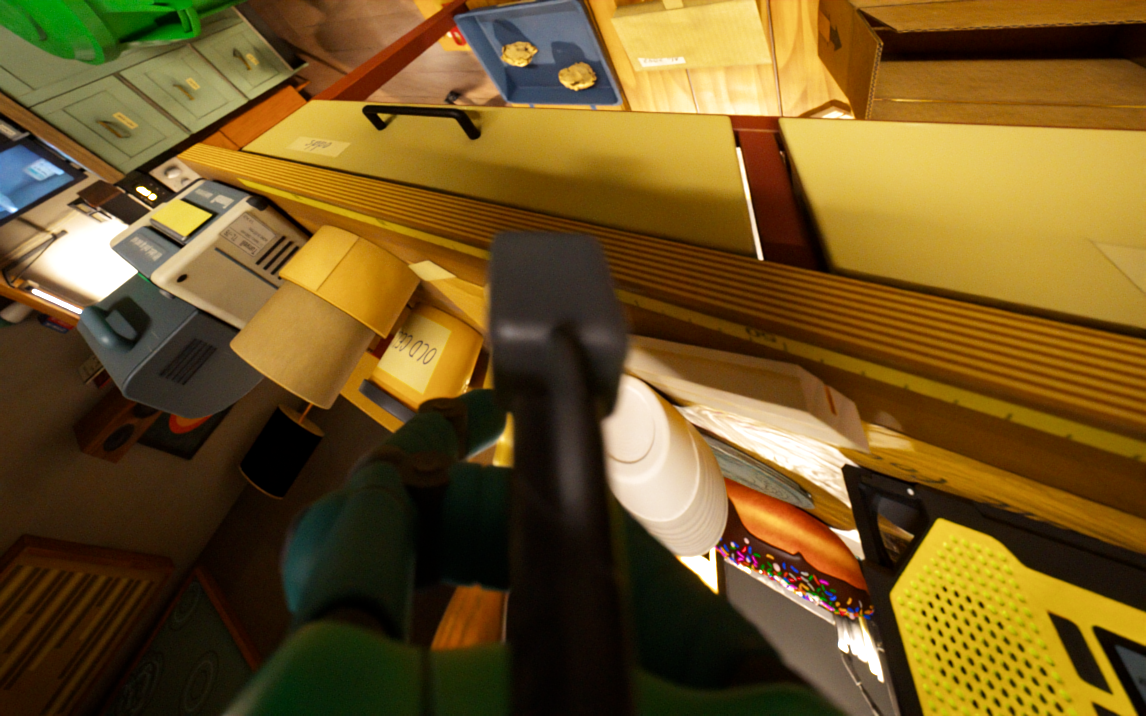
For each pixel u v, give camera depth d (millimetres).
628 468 191
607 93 785
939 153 170
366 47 1588
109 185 1403
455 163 268
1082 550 127
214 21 1561
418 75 1568
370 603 57
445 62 1434
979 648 124
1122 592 117
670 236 171
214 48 1543
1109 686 109
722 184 188
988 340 105
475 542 76
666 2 559
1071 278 119
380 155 307
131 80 1306
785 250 167
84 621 1313
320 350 234
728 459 249
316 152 344
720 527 189
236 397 297
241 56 1625
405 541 70
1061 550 128
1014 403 98
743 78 663
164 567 1491
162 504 1563
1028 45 468
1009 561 132
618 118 261
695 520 185
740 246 157
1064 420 94
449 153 281
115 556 1405
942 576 138
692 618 55
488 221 198
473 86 1462
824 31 527
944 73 476
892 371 111
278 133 410
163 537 1549
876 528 159
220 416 1765
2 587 1196
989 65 469
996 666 120
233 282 304
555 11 729
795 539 266
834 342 115
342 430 1900
